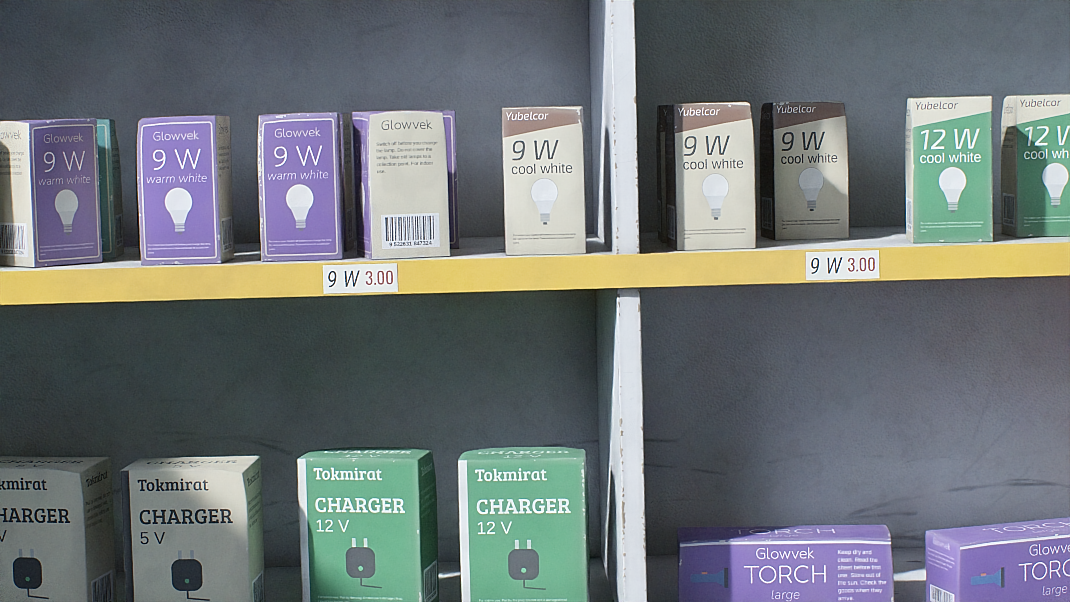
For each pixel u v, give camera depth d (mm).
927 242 1612
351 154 1847
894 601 1679
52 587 1647
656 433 1876
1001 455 1887
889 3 1850
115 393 1858
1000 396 1883
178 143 1574
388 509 1649
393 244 1583
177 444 1864
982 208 1606
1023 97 1642
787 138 1687
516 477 1630
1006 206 1688
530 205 1587
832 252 1563
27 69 1832
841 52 1852
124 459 1864
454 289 1557
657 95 1851
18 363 1854
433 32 1840
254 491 1649
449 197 1685
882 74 1855
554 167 1583
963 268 1568
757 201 1861
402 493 1646
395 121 1577
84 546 1639
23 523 1647
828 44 1852
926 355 1878
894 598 1690
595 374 1870
